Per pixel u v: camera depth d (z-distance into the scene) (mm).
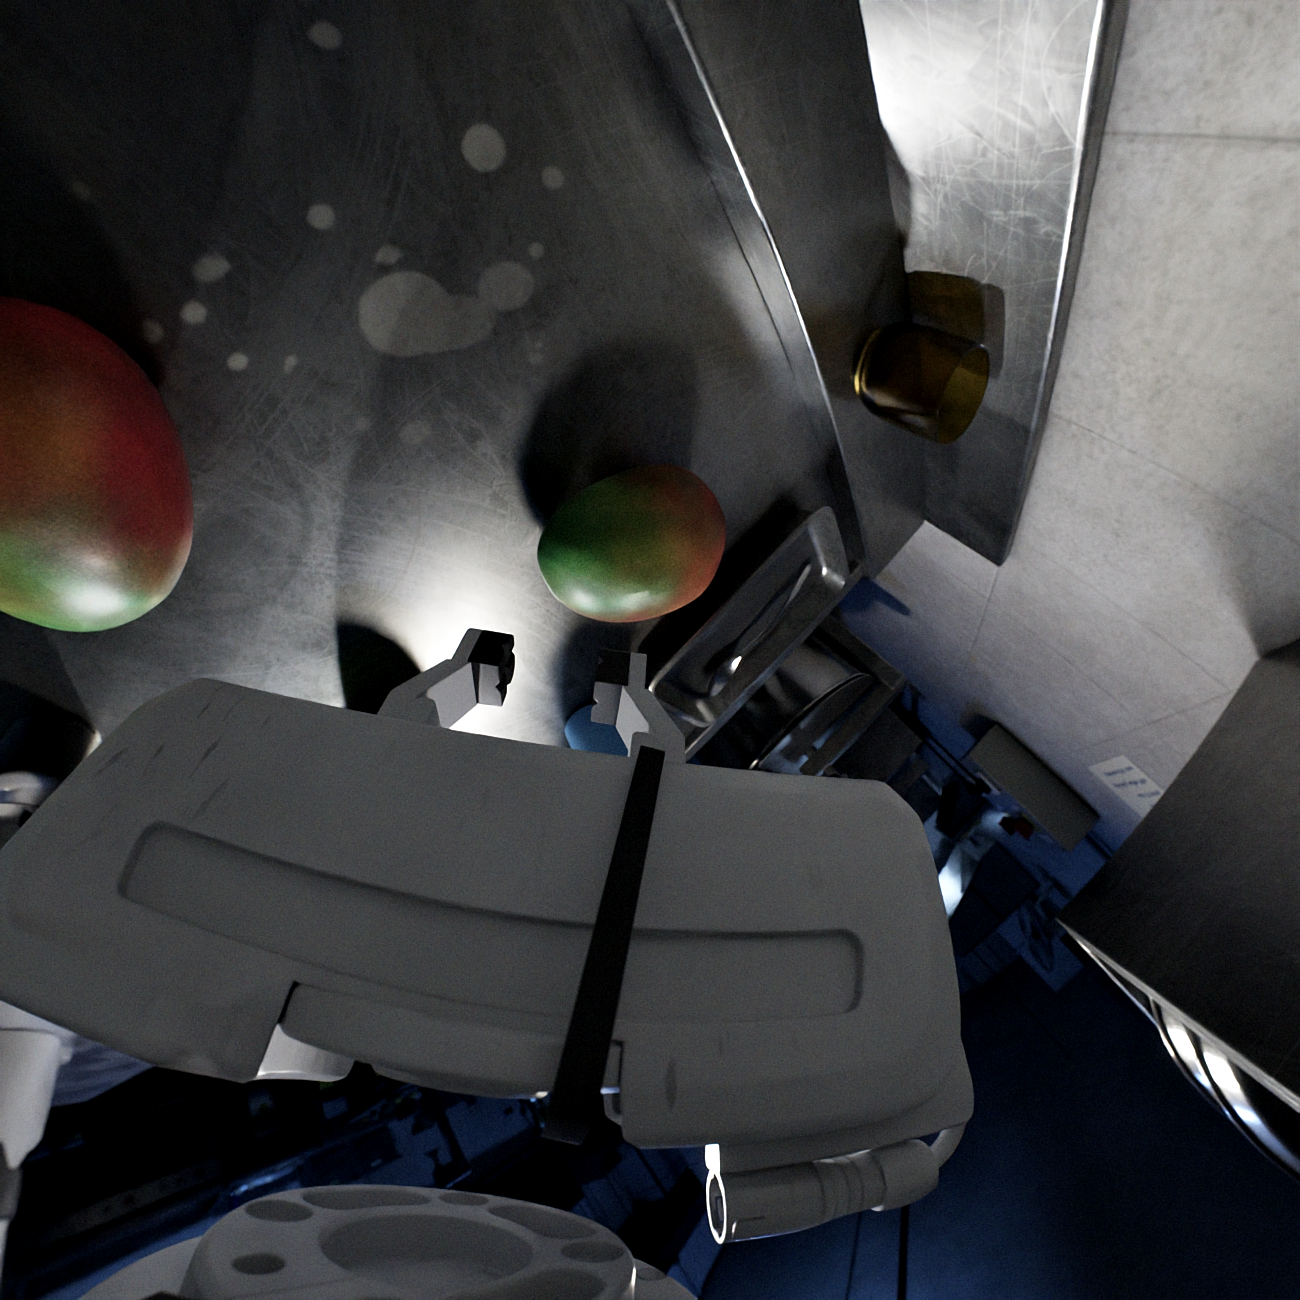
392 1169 2420
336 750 79
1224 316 127
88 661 141
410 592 248
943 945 74
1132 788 576
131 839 52
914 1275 1337
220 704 78
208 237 93
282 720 80
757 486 365
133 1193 1087
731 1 100
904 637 1128
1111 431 237
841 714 891
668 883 77
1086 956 2779
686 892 76
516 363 200
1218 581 232
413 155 112
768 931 73
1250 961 98
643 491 236
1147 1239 823
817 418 335
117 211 72
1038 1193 1324
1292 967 82
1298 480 142
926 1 100
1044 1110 1780
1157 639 335
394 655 267
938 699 1321
